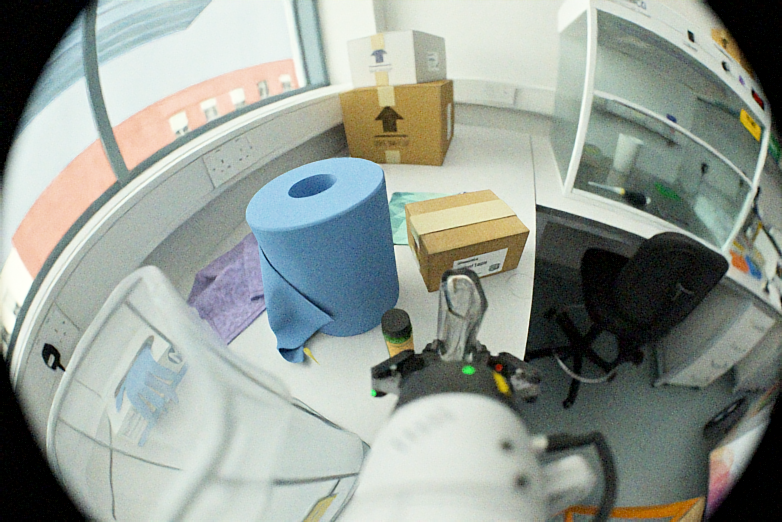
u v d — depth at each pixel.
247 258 0.420
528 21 0.619
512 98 0.885
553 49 0.664
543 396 0.965
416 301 0.381
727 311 0.364
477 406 0.084
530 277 0.391
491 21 0.694
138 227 0.309
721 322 0.395
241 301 0.399
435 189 0.630
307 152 0.785
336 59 1.009
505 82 0.852
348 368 0.310
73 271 0.167
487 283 0.393
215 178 0.453
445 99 0.662
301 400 0.278
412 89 0.584
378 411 0.266
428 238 0.349
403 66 0.581
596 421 0.791
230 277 0.400
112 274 0.262
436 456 0.058
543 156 0.793
